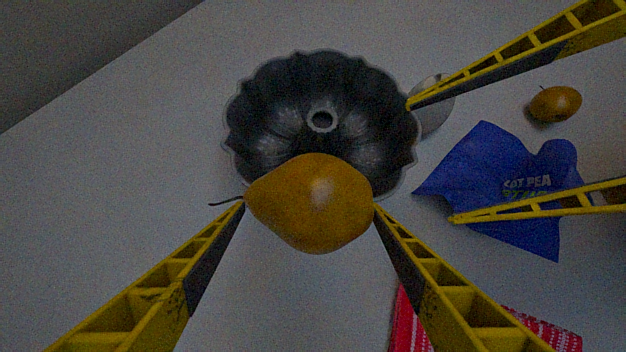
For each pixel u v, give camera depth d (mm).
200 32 492
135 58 460
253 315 303
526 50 121
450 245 342
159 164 378
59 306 301
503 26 523
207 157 385
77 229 337
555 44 111
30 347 284
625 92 460
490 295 319
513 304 315
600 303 318
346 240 133
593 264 337
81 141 390
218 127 407
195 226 343
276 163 379
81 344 55
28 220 340
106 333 57
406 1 547
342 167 135
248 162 350
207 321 299
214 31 494
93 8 425
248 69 457
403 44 494
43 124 400
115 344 56
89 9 422
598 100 451
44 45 403
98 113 411
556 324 308
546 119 398
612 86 465
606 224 360
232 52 473
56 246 328
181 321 77
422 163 391
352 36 499
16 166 370
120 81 438
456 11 538
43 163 373
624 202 94
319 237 125
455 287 76
